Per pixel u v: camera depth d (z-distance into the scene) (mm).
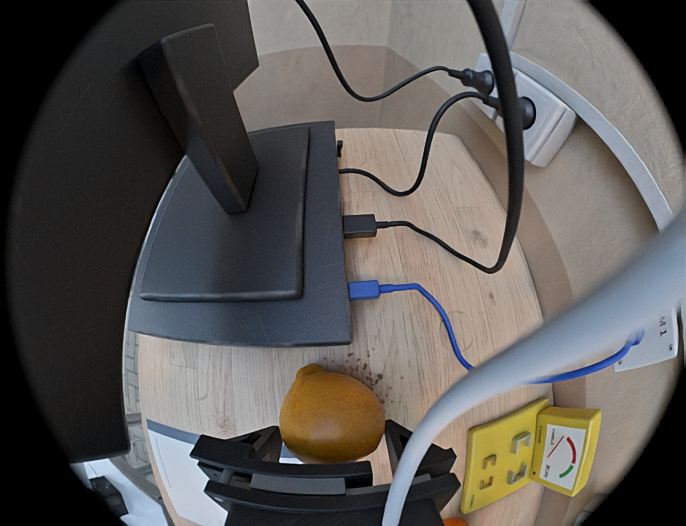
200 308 129
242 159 137
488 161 258
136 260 61
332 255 150
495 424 121
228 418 132
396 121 658
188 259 133
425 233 204
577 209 123
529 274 198
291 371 157
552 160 142
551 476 55
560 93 88
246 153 143
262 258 135
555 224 157
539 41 77
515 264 203
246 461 55
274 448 88
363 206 230
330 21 446
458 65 243
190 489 81
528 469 87
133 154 52
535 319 174
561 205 144
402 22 367
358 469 57
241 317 129
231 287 125
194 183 169
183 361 150
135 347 865
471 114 265
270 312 131
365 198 235
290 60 585
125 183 51
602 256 97
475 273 198
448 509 88
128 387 725
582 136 92
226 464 51
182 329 121
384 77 687
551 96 91
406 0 282
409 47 393
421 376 156
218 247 138
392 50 519
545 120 110
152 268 128
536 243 190
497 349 163
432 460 72
